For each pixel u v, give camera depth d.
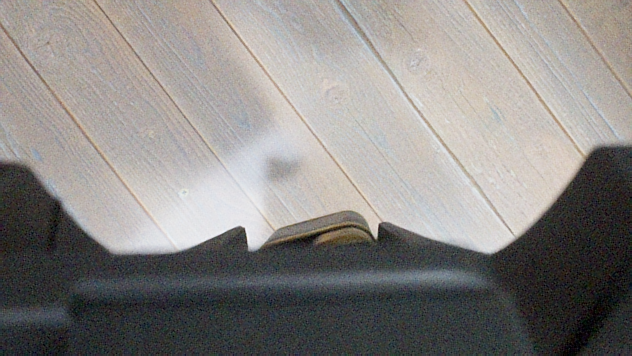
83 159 0.245
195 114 0.244
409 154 0.243
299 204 0.245
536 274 0.054
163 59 0.243
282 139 0.244
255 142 0.244
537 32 0.241
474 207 0.244
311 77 0.243
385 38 0.241
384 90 0.242
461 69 0.242
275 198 0.245
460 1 0.240
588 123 0.242
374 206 0.245
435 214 0.244
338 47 0.242
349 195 0.245
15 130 0.245
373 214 0.245
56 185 0.246
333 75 0.242
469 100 0.242
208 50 0.243
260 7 0.241
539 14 0.240
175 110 0.244
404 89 0.242
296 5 0.241
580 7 0.240
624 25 0.240
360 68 0.242
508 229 0.244
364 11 0.241
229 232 0.134
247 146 0.244
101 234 0.246
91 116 0.244
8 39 0.243
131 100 0.244
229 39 0.242
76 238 0.051
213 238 0.123
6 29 0.243
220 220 0.246
